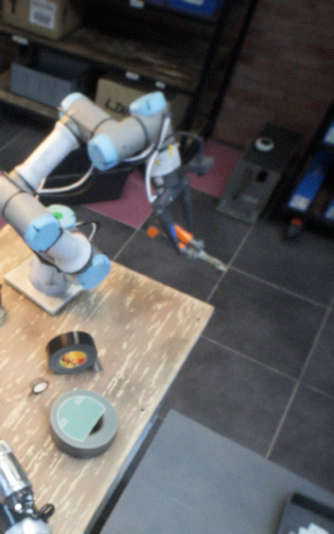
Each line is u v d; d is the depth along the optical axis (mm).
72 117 1011
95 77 3393
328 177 2715
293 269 2587
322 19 2536
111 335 1336
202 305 1396
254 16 2683
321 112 2812
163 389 1244
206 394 2170
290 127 2947
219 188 2945
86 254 1162
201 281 2535
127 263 2601
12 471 946
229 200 2771
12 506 925
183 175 1013
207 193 2921
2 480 940
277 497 1084
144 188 2939
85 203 2851
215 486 1097
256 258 2629
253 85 2905
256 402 2150
